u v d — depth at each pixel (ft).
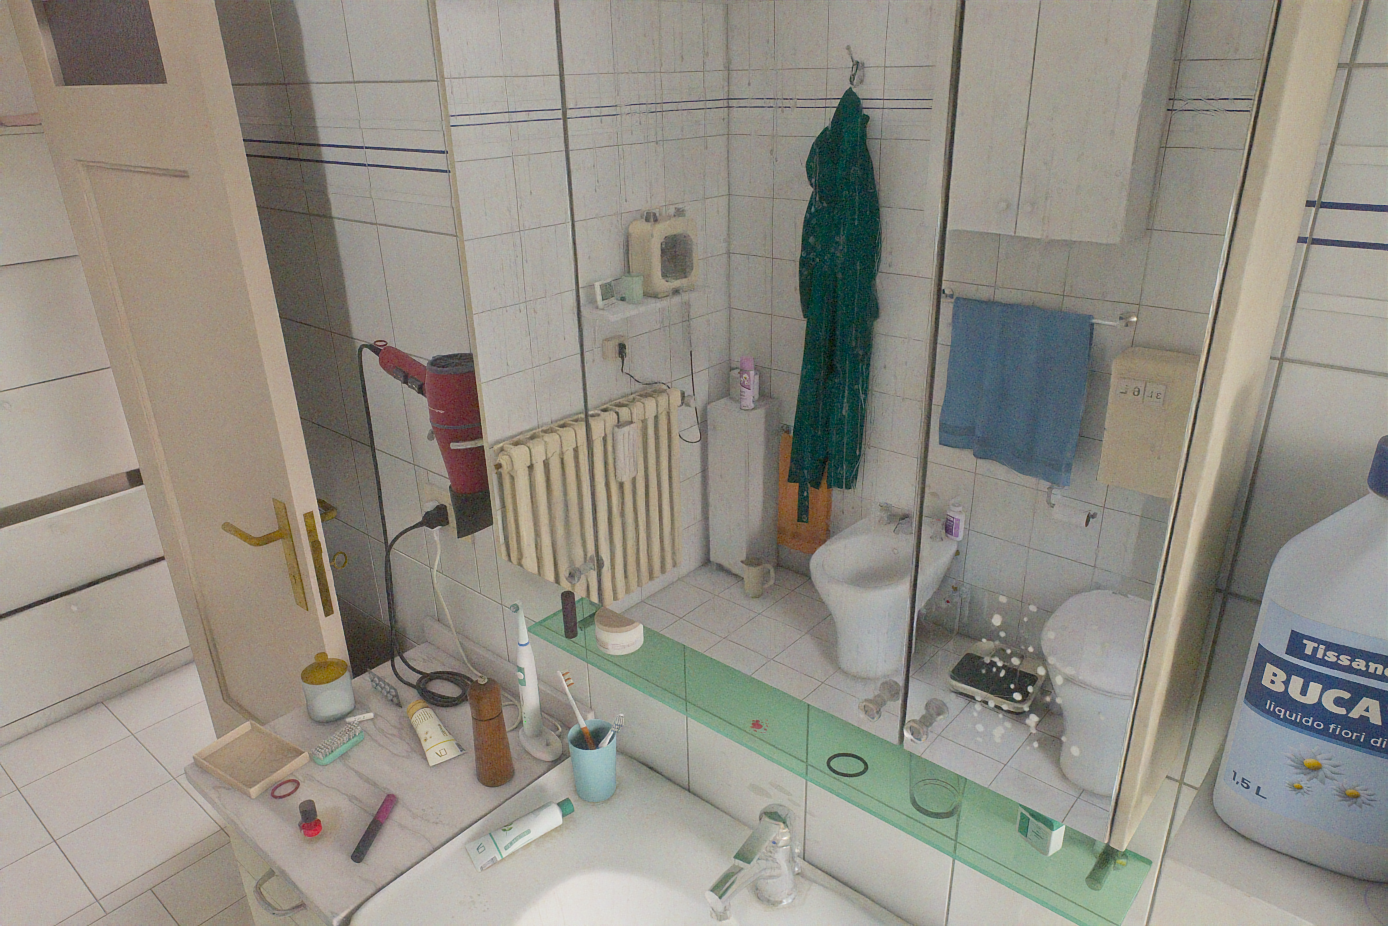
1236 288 1.865
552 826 4.248
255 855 4.801
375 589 6.107
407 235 4.573
